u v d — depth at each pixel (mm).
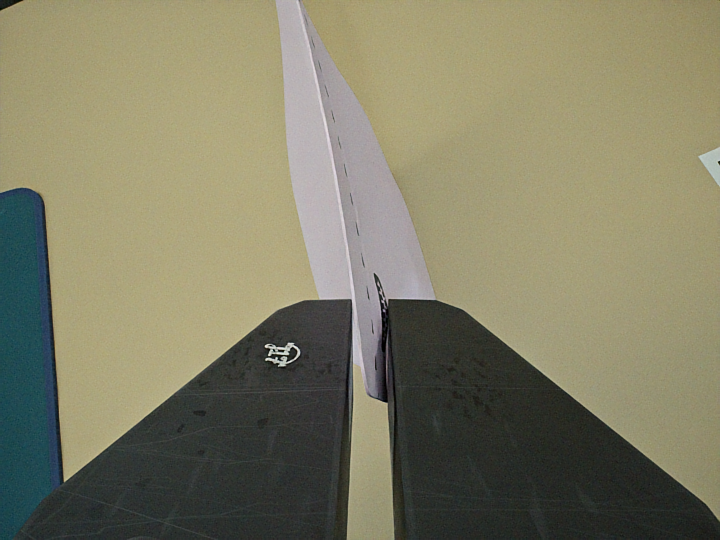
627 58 318
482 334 101
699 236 282
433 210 303
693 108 304
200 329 297
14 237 324
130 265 313
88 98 353
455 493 63
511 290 285
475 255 293
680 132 301
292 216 311
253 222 313
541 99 316
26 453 284
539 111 314
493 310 283
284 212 313
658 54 316
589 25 327
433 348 96
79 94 354
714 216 285
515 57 326
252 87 341
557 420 76
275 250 306
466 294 287
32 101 357
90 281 313
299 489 64
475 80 325
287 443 72
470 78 326
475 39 333
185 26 362
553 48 325
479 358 92
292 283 299
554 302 280
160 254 313
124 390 292
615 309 276
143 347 298
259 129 331
